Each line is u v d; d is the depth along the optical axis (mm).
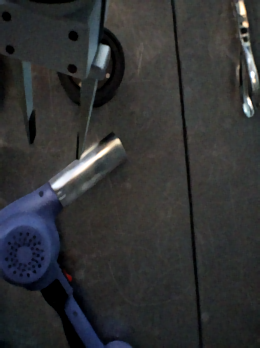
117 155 620
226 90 662
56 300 595
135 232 663
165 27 652
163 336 673
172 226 666
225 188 668
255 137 667
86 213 657
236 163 667
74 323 604
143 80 653
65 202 611
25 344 660
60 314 606
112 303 665
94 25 299
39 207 600
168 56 654
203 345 678
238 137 666
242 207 671
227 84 661
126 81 652
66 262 659
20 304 657
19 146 647
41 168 650
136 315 669
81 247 659
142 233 663
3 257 557
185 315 673
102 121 653
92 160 614
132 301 667
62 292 596
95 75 339
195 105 660
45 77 645
